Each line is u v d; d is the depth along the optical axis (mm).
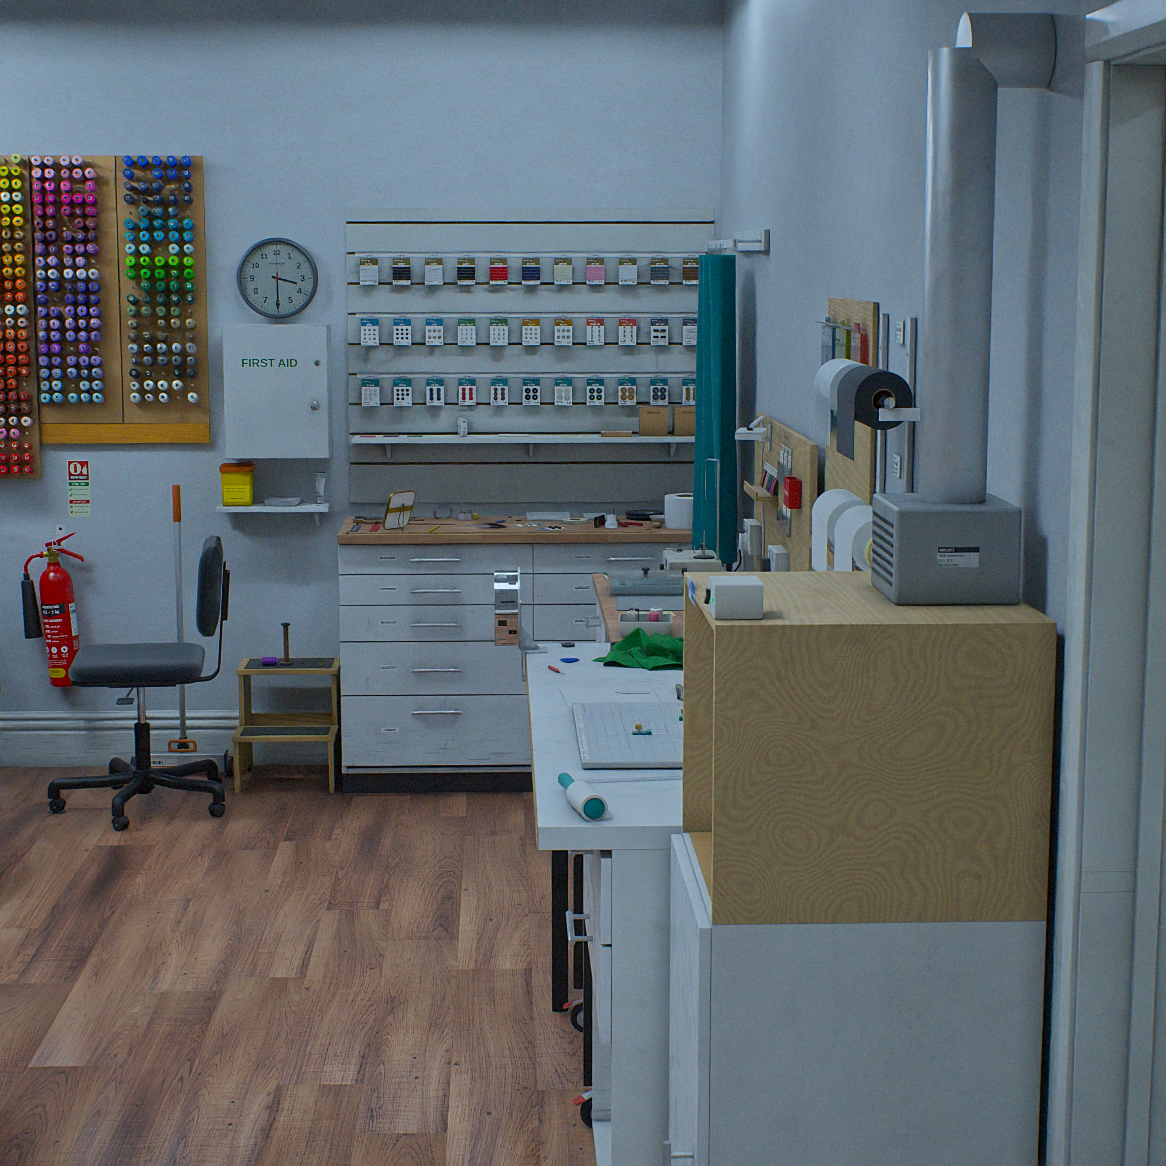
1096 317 2762
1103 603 2814
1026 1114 3007
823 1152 3005
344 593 7143
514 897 6119
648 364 7543
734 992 2964
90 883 6253
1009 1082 2999
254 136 7393
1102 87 2718
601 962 3500
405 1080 4756
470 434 7572
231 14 7327
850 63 4719
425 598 7155
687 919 3129
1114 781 2852
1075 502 2834
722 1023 2971
